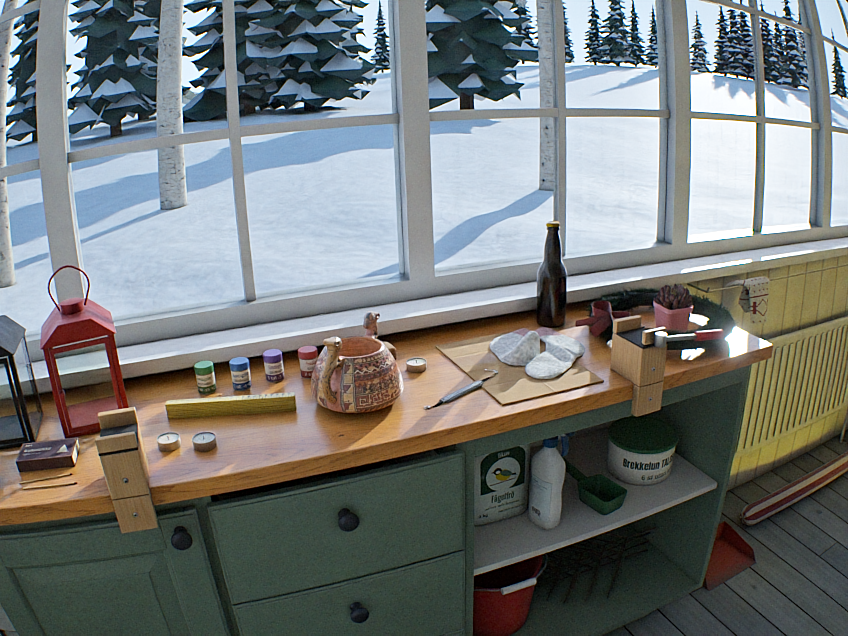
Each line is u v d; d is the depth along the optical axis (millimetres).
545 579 1672
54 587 937
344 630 1168
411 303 1521
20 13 1044
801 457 2298
